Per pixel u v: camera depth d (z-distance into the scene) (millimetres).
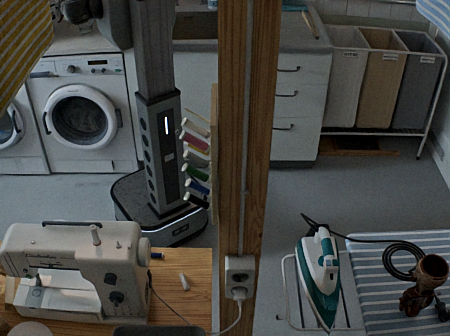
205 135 834
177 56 2290
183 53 2280
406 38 2749
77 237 1087
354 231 2460
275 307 2093
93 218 2532
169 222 2174
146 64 1683
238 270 966
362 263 1215
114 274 1058
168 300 1284
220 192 872
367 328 1058
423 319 1063
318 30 2398
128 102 2480
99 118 2705
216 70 2346
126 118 2544
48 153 2708
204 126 2580
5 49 731
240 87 722
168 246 2271
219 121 765
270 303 2111
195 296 1296
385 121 2788
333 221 2521
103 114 2752
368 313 1089
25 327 1172
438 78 2826
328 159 2945
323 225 1196
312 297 1127
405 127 2823
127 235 1096
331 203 2632
